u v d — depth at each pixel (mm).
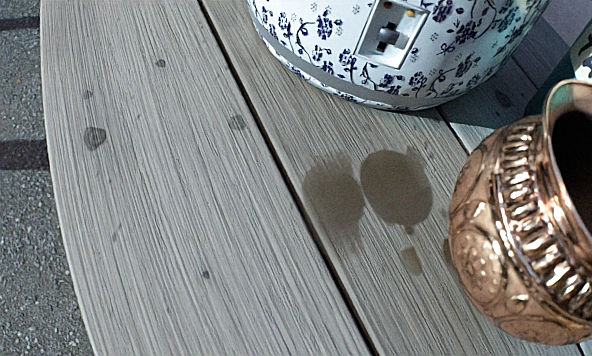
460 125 324
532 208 154
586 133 205
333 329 220
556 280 144
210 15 334
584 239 136
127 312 201
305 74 296
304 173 269
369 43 245
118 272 211
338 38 243
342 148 286
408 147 300
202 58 304
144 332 197
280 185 261
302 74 300
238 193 252
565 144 228
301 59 279
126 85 277
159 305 207
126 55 292
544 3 220
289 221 250
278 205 254
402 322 229
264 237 241
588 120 187
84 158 241
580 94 177
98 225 222
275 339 211
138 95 275
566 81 170
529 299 154
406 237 260
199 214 240
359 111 308
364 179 276
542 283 149
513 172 167
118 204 231
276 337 212
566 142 226
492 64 261
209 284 219
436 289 245
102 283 205
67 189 228
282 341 211
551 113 161
